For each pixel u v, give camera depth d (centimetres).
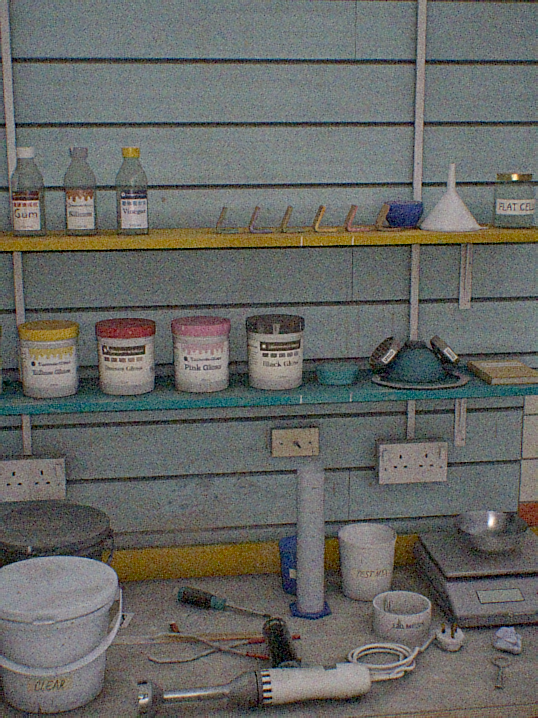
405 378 211.6
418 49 210.1
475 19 211.3
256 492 226.7
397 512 232.0
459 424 228.9
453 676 186.1
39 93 203.5
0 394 203.3
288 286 218.0
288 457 225.9
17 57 201.6
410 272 220.5
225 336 204.1
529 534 227.8
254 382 207.6
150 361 203.7
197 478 224.3
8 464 214.6
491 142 217.1
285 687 173.9
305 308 219.4
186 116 208.0
